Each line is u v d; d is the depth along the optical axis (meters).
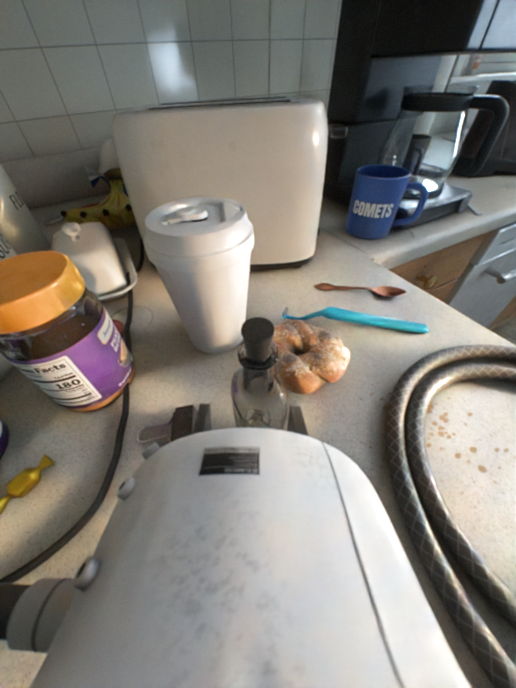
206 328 0.249
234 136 0.271
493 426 0.215
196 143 0.276
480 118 0.600
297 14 0.652
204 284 0.205
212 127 0.267
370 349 0.279
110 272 0.344
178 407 0.225
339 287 0.354
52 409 0.245
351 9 0.391
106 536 0.055
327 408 0.234
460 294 0.765
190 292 0.212
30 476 0.191
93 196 0.685
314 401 0.239
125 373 0.245
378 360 0.269
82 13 0.503
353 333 0.297
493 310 1.067
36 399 0.253
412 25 0.333
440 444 0.207
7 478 0.203
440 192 0.479
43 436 0.227
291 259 0.375
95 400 0.229
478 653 0.125
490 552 0.160
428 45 0.327
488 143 0.397
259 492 0.053
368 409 0.231
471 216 0.501
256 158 0.284
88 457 0.212
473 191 0.595
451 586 0.140
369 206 0.410
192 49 0.609
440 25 0.309
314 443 0.070
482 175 0.660
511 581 0.150
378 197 0.397
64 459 0.212
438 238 0.458
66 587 0.054
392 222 0.438
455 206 0.486
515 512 0.173
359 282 0.364
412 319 0.308
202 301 0.220
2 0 0.453
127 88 0.602
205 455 0.062
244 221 0.199
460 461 0.198
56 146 0.610
